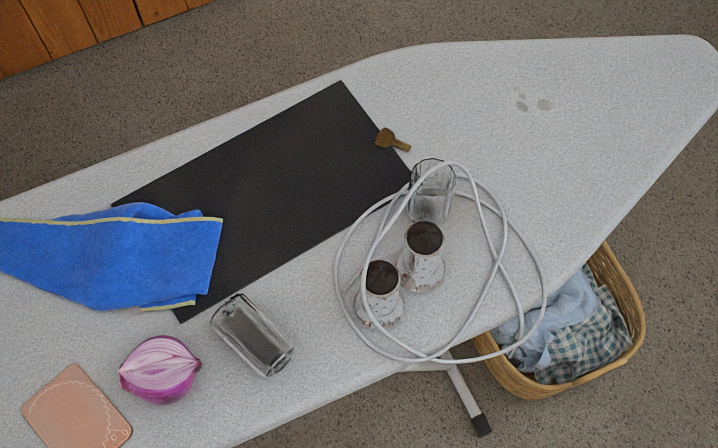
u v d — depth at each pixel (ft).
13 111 6.891
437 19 7.183
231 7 7.271
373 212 3.276
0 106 6.912
